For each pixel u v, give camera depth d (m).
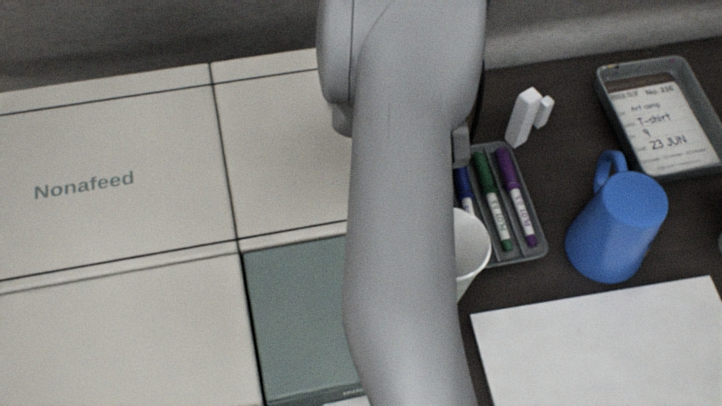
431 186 0.278
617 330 0.818
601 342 0.810
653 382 0.790
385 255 0.257
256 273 0.634
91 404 0.574
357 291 0.255
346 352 0.603
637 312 0.829
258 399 0.582
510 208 0.894
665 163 0.932
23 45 0.800
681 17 1.005
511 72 1.004
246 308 0.619
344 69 0.327
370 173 0.282
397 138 0.288
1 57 0.808
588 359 0.800
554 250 0.873
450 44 0.315
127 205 0.662
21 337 0.598
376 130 0.294
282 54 0.755
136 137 0.698
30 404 0.572
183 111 0.715
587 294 0.847
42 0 0.757
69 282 0.627
